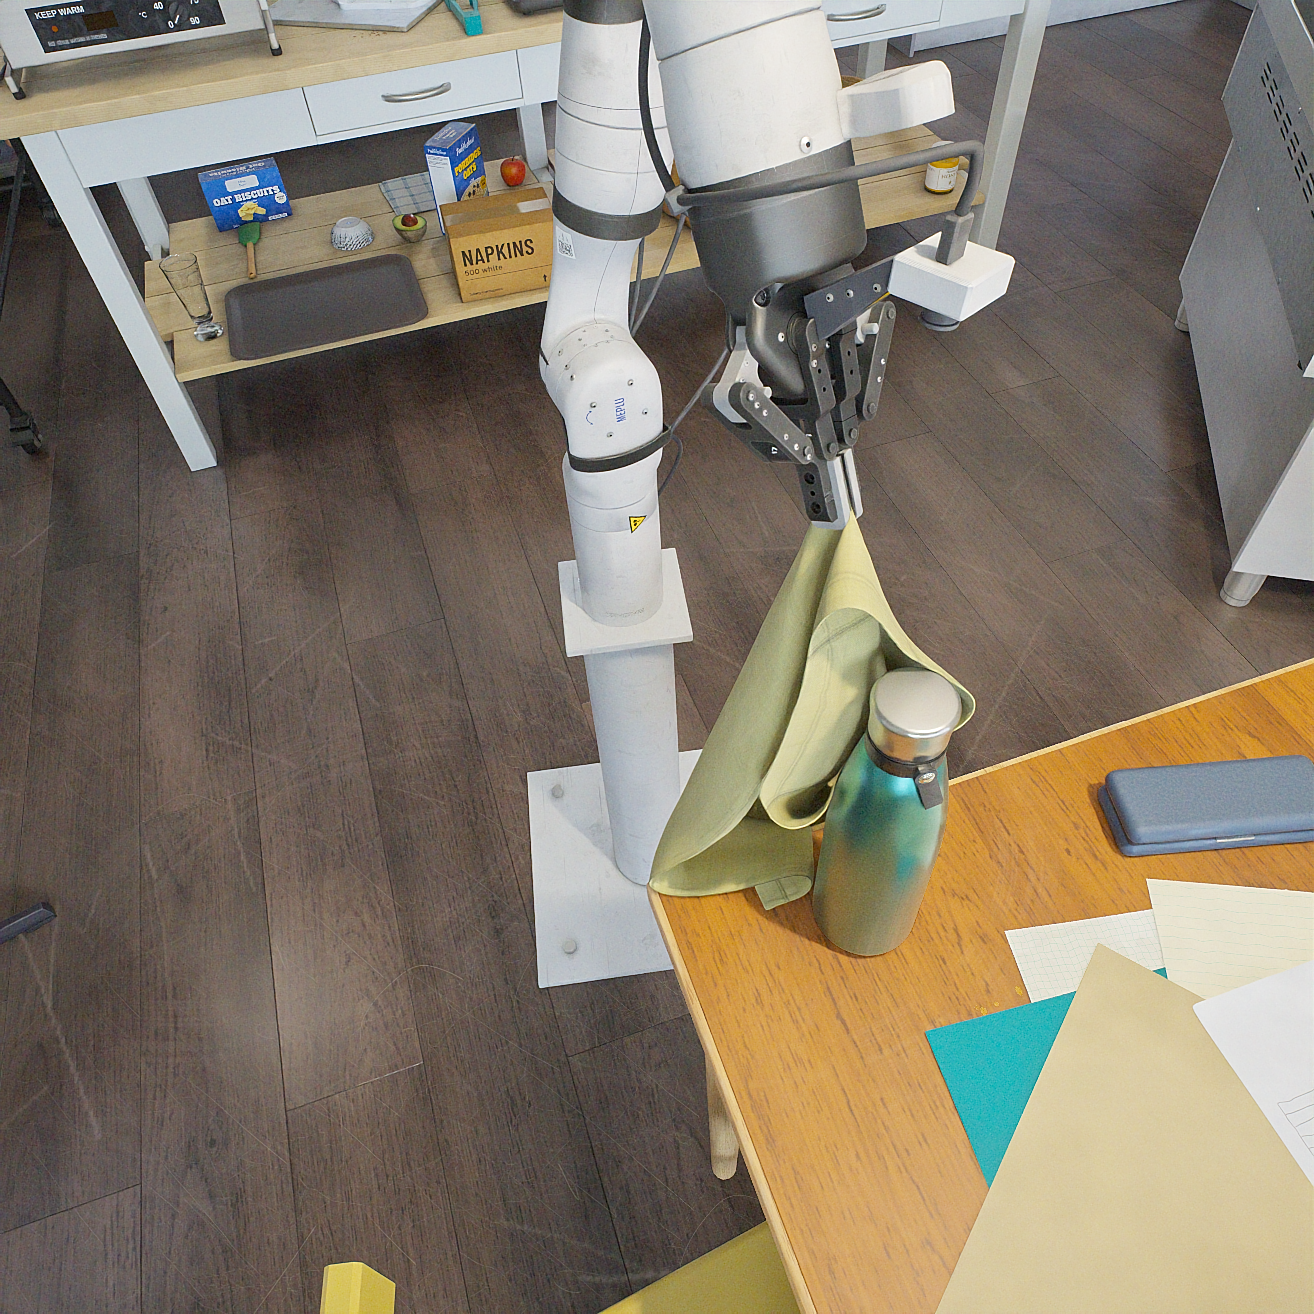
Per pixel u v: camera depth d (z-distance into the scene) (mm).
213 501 2201
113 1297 1228
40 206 3046
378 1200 1284
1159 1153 609
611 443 896
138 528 2154
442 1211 1272
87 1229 1278
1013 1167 609
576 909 1518
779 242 414
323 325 2192
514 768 1705
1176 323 2450
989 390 2328
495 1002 1444
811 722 560
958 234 380
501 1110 1347
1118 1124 620
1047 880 731
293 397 2442
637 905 1518
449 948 1501
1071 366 2373
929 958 697
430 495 2179
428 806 1664
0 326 2722
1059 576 1935
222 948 1518
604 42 679
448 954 1494
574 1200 1273
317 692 1835
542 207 2190
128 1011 1461
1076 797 774
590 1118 1336
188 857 1623
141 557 2094
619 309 891
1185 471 2113
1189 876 727
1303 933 695
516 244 2165
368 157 3306
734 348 445
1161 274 2615
